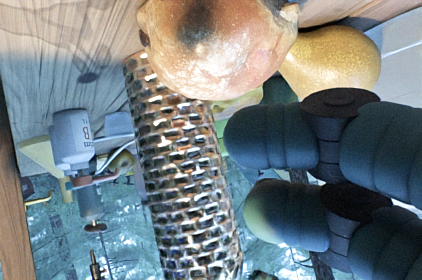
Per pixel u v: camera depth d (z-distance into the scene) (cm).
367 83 30.4
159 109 27.9
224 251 27.8
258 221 7.4
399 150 5.4
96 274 122.3
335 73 29.4
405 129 5.5
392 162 5.5
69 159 42.4
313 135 6.6
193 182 27.5
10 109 37.6
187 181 27.5
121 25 23.3
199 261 27.0
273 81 48.8
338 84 29.8
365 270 6.4
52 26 21.4
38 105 38.3
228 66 19.1
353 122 6.1
